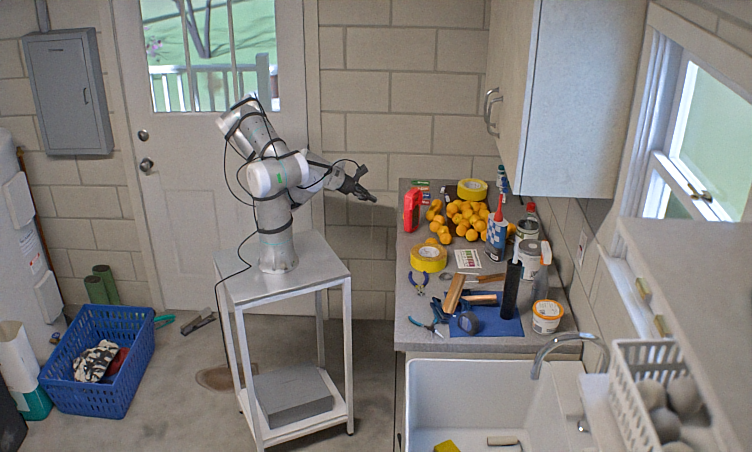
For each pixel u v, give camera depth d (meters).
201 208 3.165
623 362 0.973
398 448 2.701
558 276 2.301
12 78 2.806
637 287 1.565
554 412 1.826
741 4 1.009
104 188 3.116
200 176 3.065
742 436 0.556
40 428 2.698
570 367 1.930
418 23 2.636
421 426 2.106
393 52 2.708
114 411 2.743
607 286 1.790
